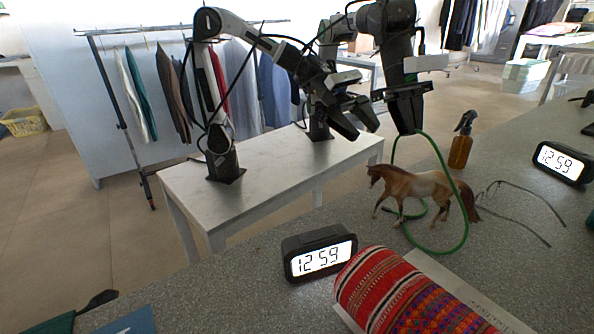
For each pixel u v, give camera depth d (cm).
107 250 177.2
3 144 335.5
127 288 151.9
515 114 360.9
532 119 106.4
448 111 380.1
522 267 47.8
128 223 199.5
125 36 207.4
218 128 69.5
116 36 204.5
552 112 112.1
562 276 46.0
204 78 65.1
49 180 256.7
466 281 45.8
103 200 225.6
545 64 424.8
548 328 38.8
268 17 260.0
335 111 59.4
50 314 140.2
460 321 29.6
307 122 117.0
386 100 51.2
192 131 263.8
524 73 418.8
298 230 57.8
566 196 64.4
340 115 59.9
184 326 40.9
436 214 60.6
